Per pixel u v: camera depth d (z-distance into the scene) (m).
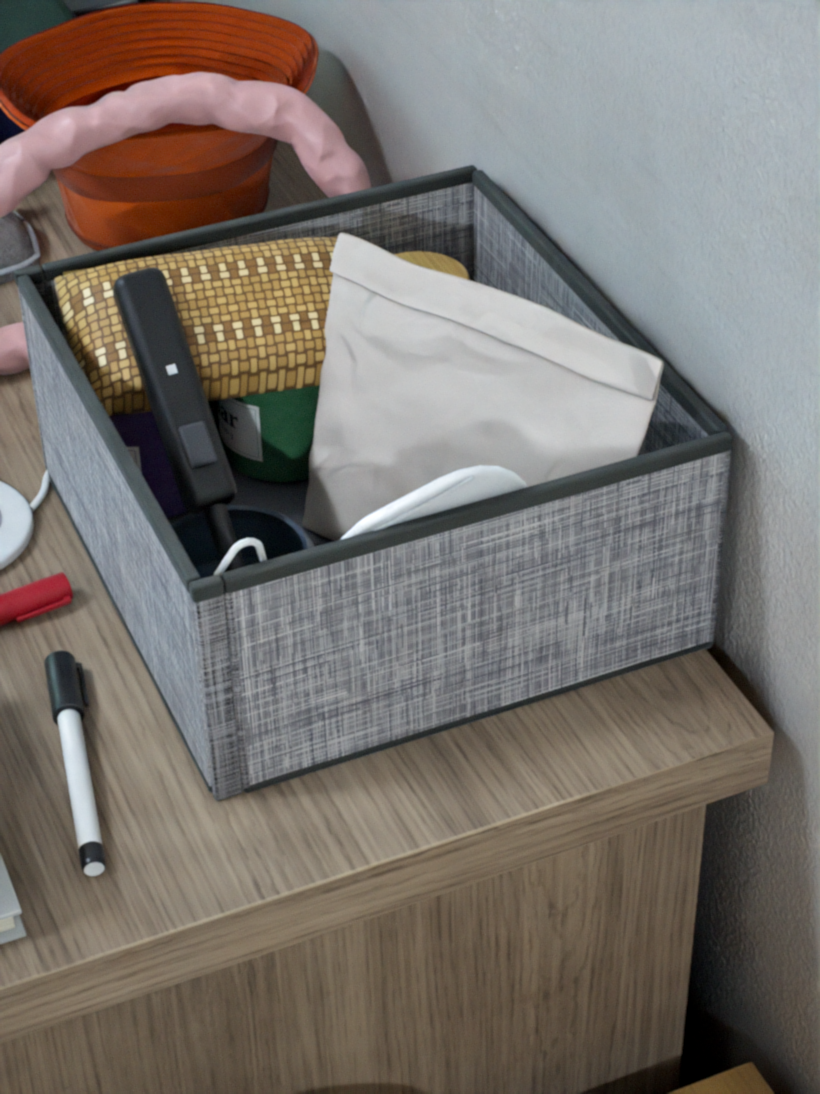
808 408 0.957
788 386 0.969
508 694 1.046
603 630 1.047
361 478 1.113
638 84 1.025
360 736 1.021
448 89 1.248
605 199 1.093
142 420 1.117
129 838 0.990
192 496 1.067
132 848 0.985
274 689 0.980
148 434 1.123
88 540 1.142
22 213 1.433
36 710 1.058
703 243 1.007
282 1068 1.066
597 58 1.058
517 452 1.055
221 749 0.988
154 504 0.971
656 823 1.073
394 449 1.099
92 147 1.262
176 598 0.967
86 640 1.098
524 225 1.157
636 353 1.012
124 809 1.005
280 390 1.123
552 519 0.989
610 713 1.050
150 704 1.060
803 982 1.122
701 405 1.024
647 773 1.018
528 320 1.036
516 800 1.005
